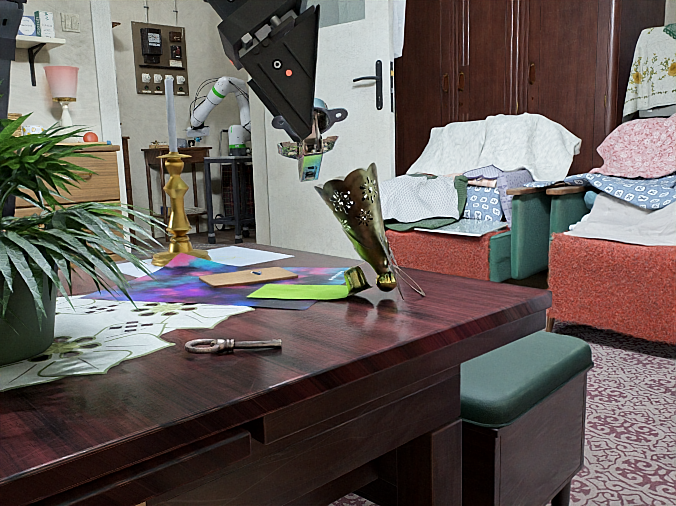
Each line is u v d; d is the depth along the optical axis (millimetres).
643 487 1373
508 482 908
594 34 3185
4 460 344
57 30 2810
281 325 591
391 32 2973
